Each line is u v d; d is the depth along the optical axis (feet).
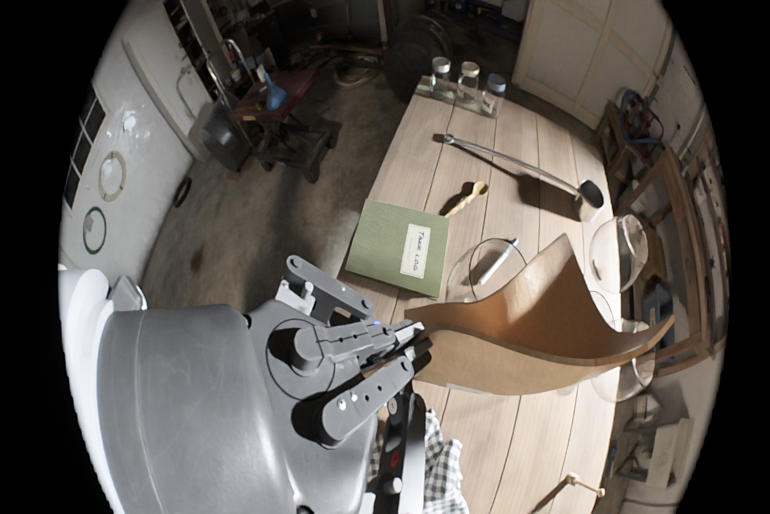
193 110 5.544
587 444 0.938
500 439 1.073
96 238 2.561
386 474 0.254
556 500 0.864
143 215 5.155
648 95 2.834
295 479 0.170
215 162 6.808
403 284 1.386
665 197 2.767
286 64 8.712
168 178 6.120
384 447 0.325
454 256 1.468
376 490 0.231
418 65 4.950
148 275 5.561
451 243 1.501
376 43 7.739
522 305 0.623
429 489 0.931
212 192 6.198
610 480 2.384
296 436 0.200
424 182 1.691
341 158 5.736
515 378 0.456
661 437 1.361
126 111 2.825
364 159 5.624
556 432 1.020
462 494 0.997
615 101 4.169
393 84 5.794
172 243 5.796
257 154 5.430
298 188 5.567
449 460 0.974
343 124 6.239
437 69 1.769
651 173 2.570
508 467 1.009
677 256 2.256
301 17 7.292
